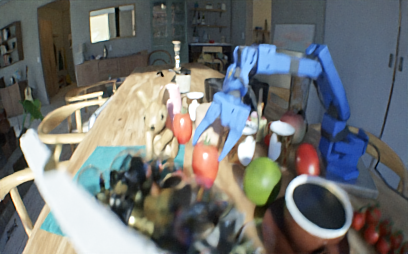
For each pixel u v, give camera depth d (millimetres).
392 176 1162
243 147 375
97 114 754
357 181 302
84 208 65
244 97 660
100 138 508
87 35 3711
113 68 3850
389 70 1123
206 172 314
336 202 200
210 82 703
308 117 1749
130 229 149
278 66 257
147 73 1550
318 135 528
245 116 282
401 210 220
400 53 959
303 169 318
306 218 186
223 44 4410
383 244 163
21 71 3254
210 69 1669
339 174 319
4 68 2961
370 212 214
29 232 455
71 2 3258
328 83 276
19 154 1177
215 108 288
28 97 3296
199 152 314
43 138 639
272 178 263
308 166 311
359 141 304
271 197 268
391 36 1020
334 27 1744
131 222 148
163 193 147
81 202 67
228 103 279
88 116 1668
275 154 384
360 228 212
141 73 1572
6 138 1041
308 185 235
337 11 1637
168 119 409
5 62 2782
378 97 1304
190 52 4412
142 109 725
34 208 1092
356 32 1444
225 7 4492
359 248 193
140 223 151
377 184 303
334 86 268
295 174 368
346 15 1522
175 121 453
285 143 366
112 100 857
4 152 973
